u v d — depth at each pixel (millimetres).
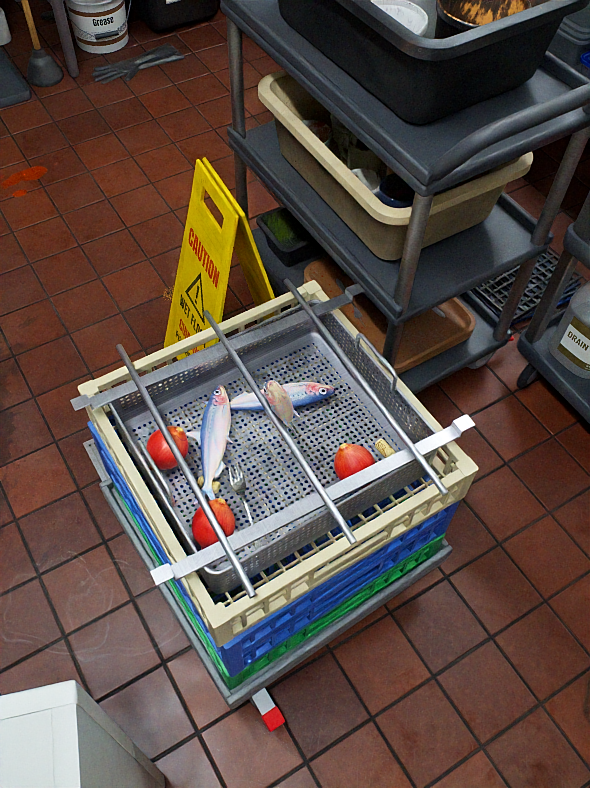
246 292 2125
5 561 1639
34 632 1551
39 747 735
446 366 1795
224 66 2794
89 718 814
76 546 1664
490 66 1218
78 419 1861
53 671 1506
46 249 2207
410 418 1257
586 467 1814
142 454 1166
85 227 2267
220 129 2567
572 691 1507
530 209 2363
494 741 1449
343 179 1418
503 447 1842
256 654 1270
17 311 2063
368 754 1430
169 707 1472
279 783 1399
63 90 2679
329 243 1549
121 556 1653
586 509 1747
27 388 1912
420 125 1266
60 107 2620
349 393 1360
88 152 2477
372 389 1339
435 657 1540
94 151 2481
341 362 1400
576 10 1188
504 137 1072
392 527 1170
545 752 1440
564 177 1424
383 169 1704
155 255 2206
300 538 1141
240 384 1366
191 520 1205
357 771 1413
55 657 1522
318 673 1516
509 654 1547
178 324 1848
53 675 1501
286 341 1417
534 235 1562
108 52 2824
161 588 1426
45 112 2601
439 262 1538
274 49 1399
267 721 1385
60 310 2069
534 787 1404
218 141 2528
